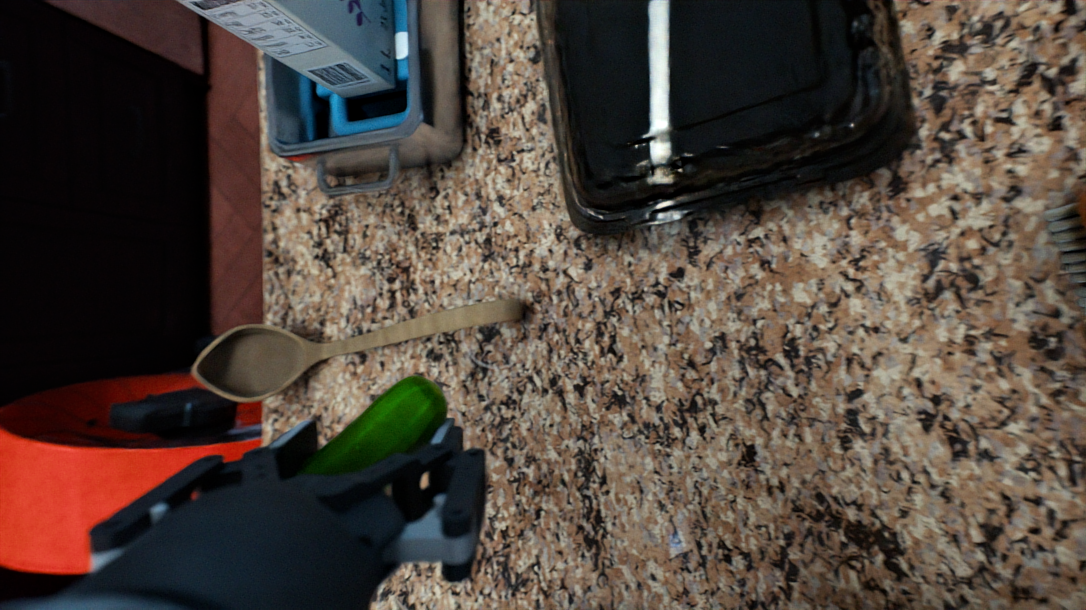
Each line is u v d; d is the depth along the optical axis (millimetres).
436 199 471
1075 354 307
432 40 413
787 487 356
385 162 459
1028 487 313
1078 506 306
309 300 526
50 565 978
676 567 383
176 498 210
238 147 1865
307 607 134
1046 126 314
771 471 360
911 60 338
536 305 430
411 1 395
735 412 369
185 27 1825
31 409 1223
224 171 1889
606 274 407
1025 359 314
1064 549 307
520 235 437
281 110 455
